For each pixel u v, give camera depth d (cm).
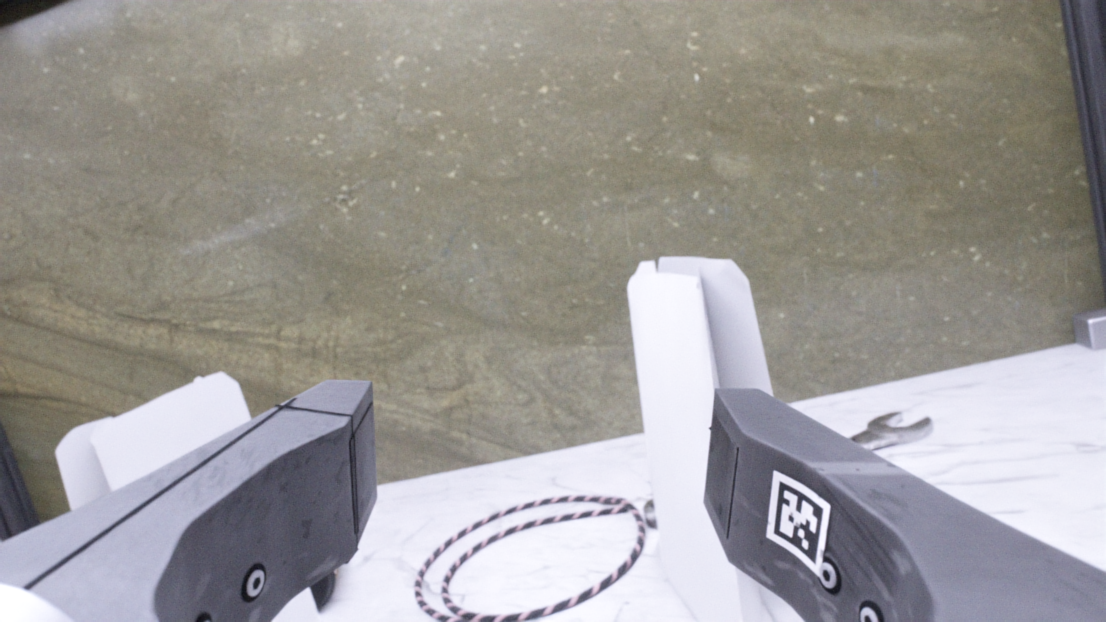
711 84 81.3
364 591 67.1
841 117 80.0
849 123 80.0
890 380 84.5
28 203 96.5
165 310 96.4
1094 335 76.8
